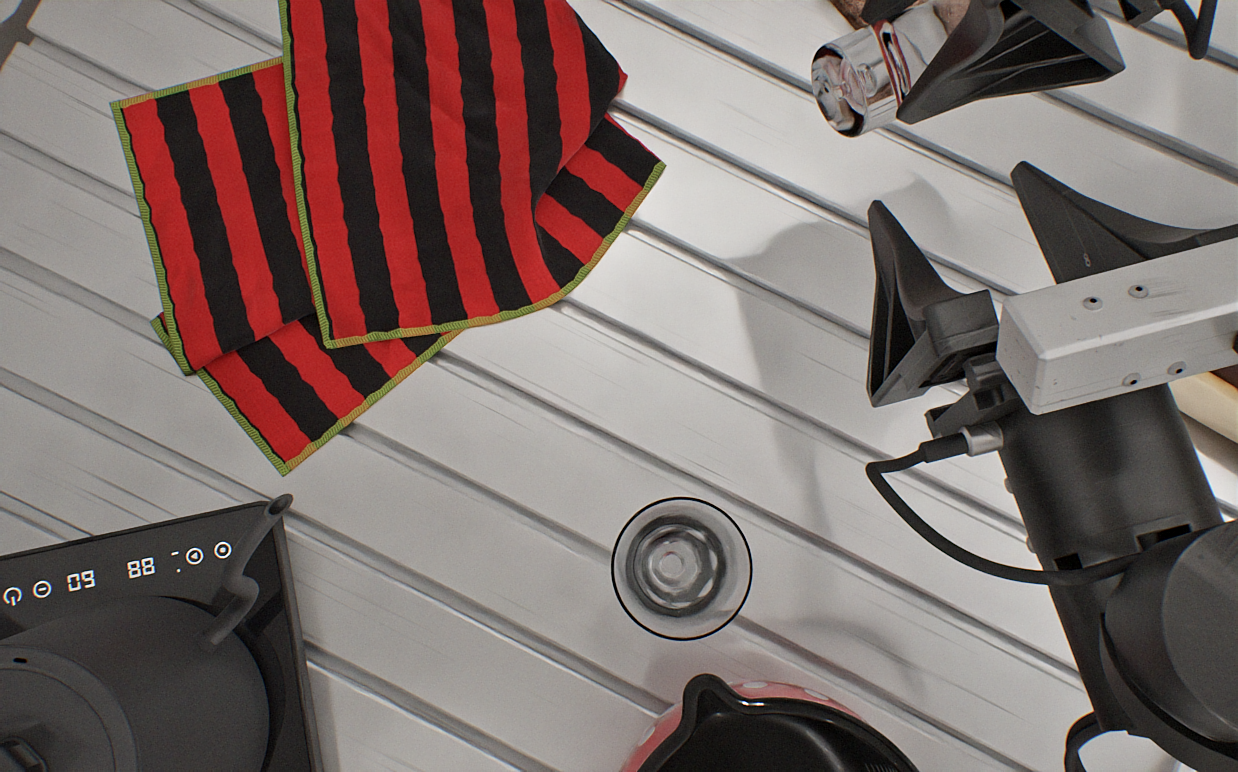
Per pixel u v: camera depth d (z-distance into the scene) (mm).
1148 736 370
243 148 709
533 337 698
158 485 686
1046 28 452
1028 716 674
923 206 708
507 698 673
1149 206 709
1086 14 411
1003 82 484
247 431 689
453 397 693
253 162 708
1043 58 453
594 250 702
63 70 714
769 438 691
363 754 669
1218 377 664
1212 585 333
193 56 716
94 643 536
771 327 699
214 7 720
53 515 684
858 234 707
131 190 706
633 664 676
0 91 712
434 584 692
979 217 708
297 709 650
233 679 609
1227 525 336
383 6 718
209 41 717
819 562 683
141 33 717
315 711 672
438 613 678
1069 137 714
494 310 697
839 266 704
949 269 716
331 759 669
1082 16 411
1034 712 674
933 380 428
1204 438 693
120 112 710
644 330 699
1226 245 354
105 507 684
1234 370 659
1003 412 420
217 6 720
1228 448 693
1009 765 683
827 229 706
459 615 679
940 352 393
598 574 681
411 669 675
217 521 662
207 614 642
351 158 700
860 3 713
